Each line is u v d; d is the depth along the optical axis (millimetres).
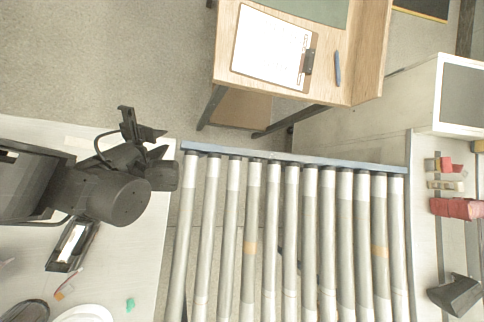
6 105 1191
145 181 248
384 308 744
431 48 2152
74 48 1289
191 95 1470
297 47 713
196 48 1499
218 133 1515
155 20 1428
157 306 1347
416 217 802
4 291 462
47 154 226
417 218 802
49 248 482
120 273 517
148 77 1394
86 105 1286
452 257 833
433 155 840
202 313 568
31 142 482
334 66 758
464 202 741
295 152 1505
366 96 721
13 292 465
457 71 811
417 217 803
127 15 1381
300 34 718
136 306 524
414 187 808
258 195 635
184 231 562
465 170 878
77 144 503
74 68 1282
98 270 505
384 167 787
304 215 695
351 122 1078
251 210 626
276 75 686
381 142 926
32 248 475
